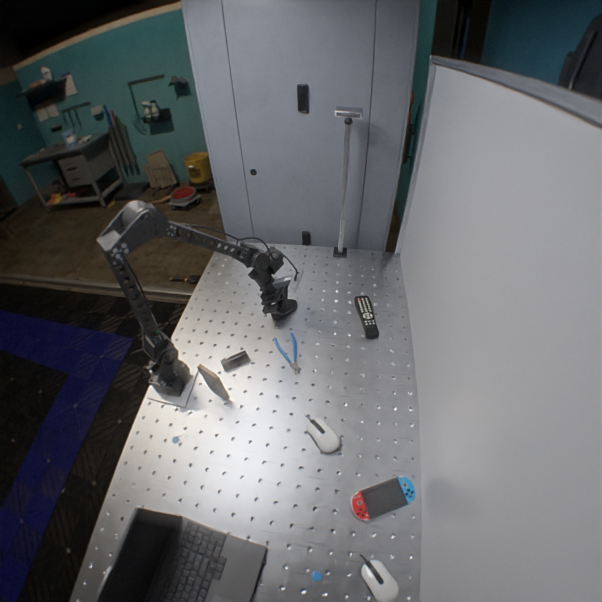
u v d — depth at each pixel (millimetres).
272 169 1158
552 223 294
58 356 1881
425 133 860
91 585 485
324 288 1154
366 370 901
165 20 2220
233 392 876
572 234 258
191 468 718
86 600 458
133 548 422
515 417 342
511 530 279
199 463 728
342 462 715
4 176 3804
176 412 834
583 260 240
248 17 728
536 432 289
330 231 1339
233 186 1247
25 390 1678
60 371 1785
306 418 808
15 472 1271
